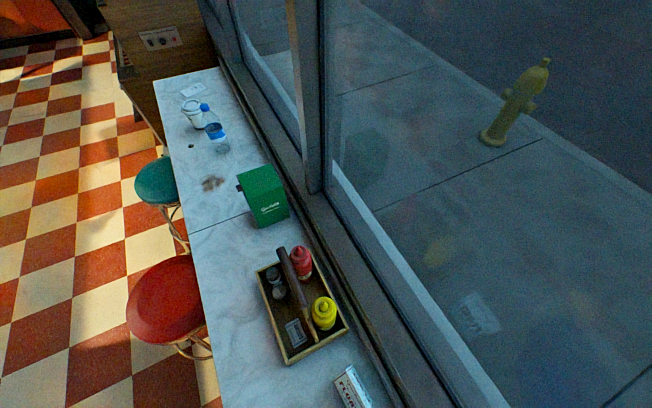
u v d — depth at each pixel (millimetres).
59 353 1505
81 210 2049
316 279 789
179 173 1044
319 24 465
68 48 3488
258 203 782
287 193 953
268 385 649
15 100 2847
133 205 2073
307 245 862
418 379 576
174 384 1415
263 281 786
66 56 3372
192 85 1395
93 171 2277
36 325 1589
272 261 831
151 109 1818
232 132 1183
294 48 501
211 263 828
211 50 1714
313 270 805
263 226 887
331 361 677
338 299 763
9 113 2723
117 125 2621
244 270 814
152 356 1489
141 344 1524
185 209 946
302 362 676
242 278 800
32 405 1377
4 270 1783
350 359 679
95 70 3191
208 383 1415
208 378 1428
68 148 2436
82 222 1988
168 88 1378
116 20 1423
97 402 1379
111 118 2682
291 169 927
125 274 1758
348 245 757
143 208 2057
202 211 940
